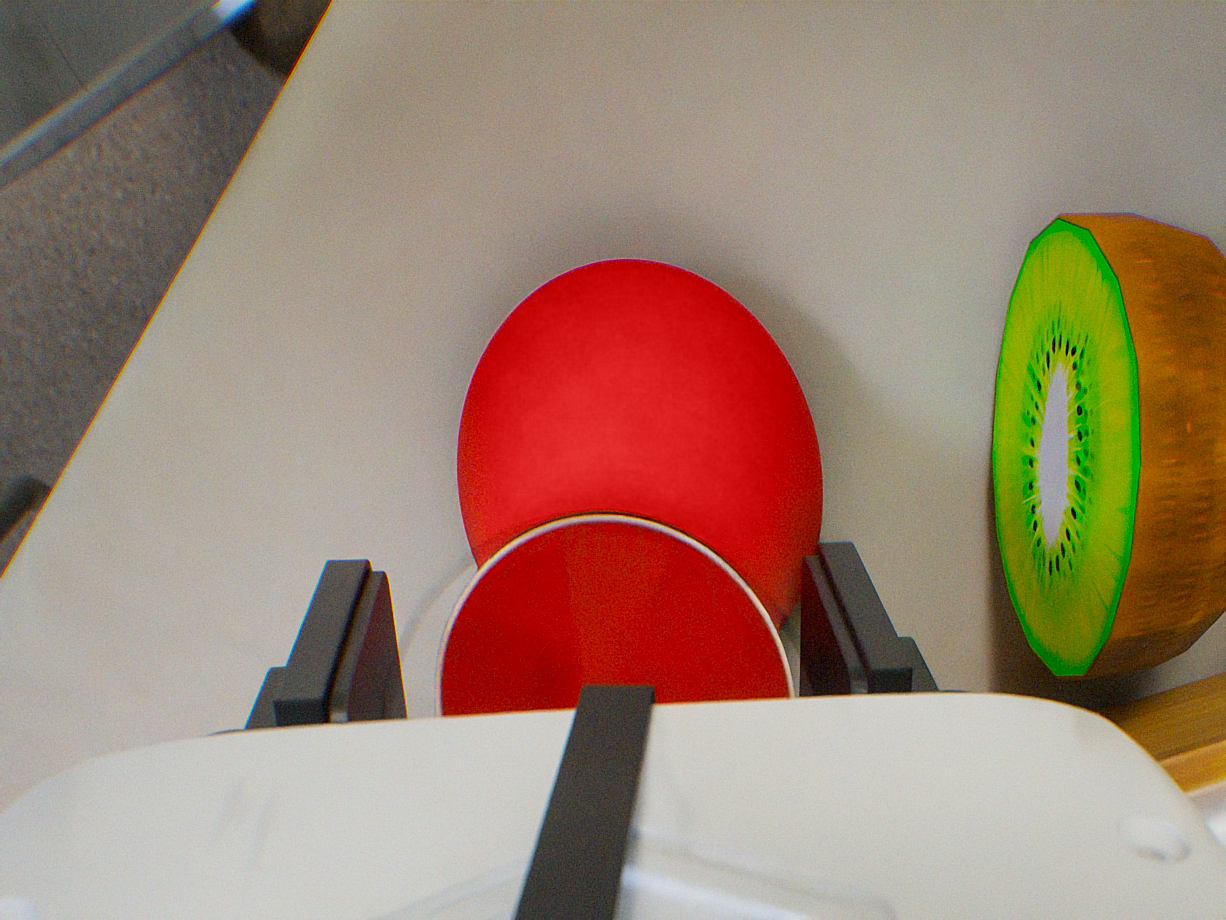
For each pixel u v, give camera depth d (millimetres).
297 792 94
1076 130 194
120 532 222
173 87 980
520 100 189
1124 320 166
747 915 85
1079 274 177
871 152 194
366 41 185
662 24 185
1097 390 175
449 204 196
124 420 213
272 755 99
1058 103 192
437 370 209
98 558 224
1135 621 178
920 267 204
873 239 201
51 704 239
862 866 88
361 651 147
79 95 252
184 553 224
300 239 198
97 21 245
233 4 831
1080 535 186
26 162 639
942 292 206
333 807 93
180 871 87
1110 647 182
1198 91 192
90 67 249
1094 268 173
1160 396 164
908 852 90
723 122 191
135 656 235
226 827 91
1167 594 177
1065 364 185
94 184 1013
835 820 93
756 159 194
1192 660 244
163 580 227
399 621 233
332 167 193
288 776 96
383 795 94
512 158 193
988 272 204
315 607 152
